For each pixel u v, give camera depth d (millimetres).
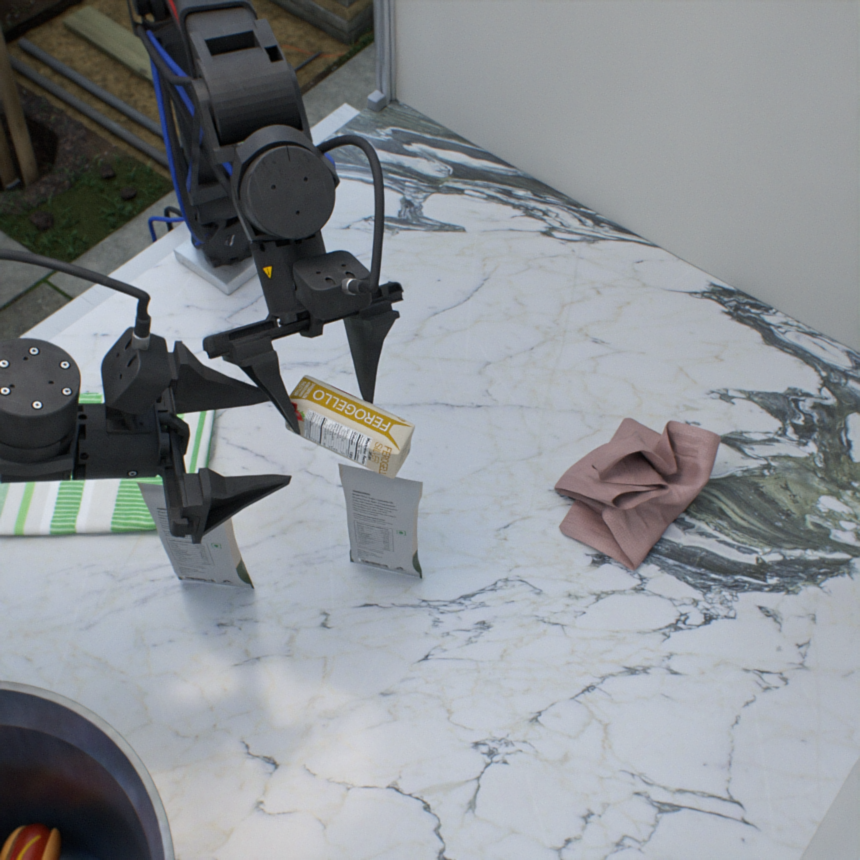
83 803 830
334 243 1324
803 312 1249
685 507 1085
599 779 952
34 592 1045
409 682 998
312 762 955
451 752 962
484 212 1360
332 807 933
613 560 1076
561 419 1176
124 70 2756
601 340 1242
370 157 718
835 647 1029
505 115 1360
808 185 1136
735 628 1037
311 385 867
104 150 2544
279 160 728
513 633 1028
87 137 2568
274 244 799
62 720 747
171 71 873
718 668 1013
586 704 990
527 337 1243
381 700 988
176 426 794
